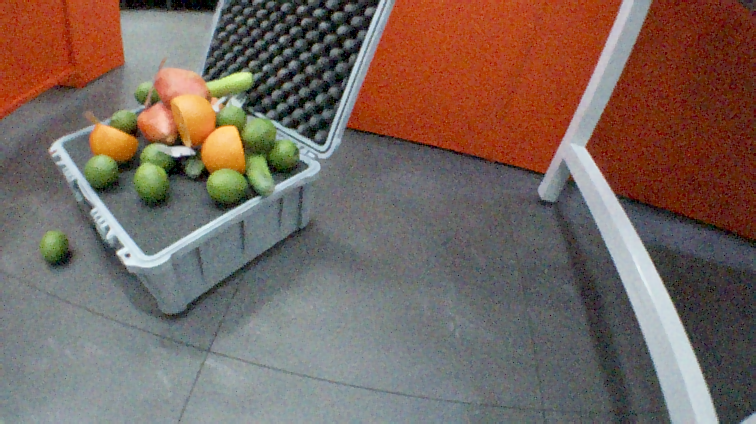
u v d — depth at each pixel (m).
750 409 0.611
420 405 0.572
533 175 1.234
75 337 0.513
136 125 0.711
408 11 0.951
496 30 0.955
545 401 0.607
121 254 0.487
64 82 1.152
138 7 2.297
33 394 0.413
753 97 0.902
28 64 0.856
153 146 0.611
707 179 1.145
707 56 0.867
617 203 0.753
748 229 1.257
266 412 0.515
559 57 0.976
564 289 0.838
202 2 2.535
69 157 0.635
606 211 0.730
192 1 2.545
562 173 1.020
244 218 0.622
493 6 0.912
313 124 0.749
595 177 0.826
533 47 0.970
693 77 0.923
